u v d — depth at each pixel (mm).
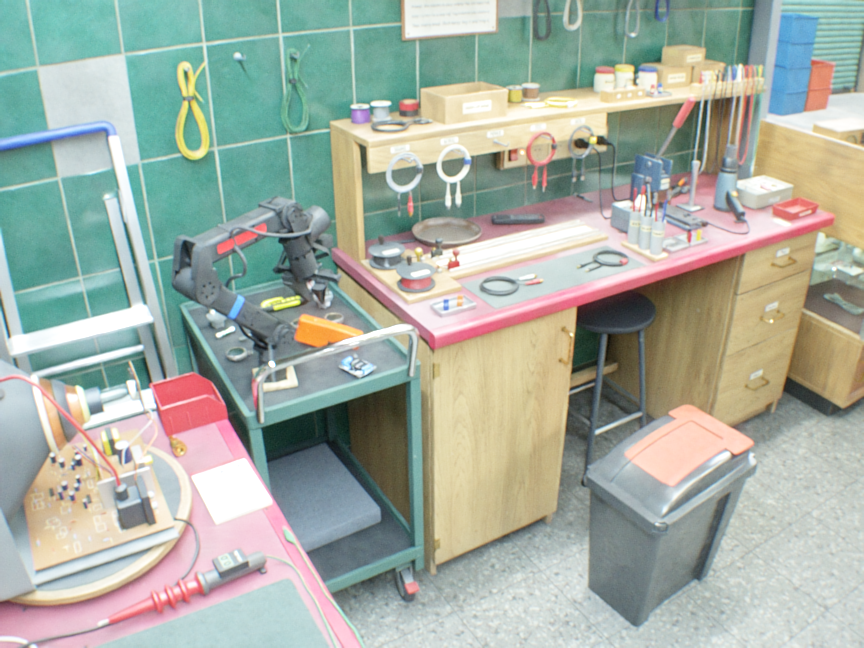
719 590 2062
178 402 1566
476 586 2122
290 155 2011
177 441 1418
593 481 1871
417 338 1639
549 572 2161
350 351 1798
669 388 2719
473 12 2094
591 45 2358
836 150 2465
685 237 2223
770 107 7503
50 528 1150
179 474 1318
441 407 1871
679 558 1943
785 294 2497
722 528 1999
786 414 2820
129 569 1110
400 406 2042
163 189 1871
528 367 1971
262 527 1246
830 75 7637
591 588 2083
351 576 1893
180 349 2075
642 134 2630
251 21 1807
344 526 2020
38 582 1062
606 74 2311
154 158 1829
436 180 2276
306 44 1903
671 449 1880
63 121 1681
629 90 2217
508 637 1955
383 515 2112
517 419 2033
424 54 2082
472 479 2042
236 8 1775
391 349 1803
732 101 2629
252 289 2084
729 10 2605
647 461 1859
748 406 2673
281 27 1851
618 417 2846
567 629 1971
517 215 2348
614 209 2275
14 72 1579
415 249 1977
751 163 2604
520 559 2212
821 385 2775
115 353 1862
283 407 1574
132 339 1990
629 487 1824
